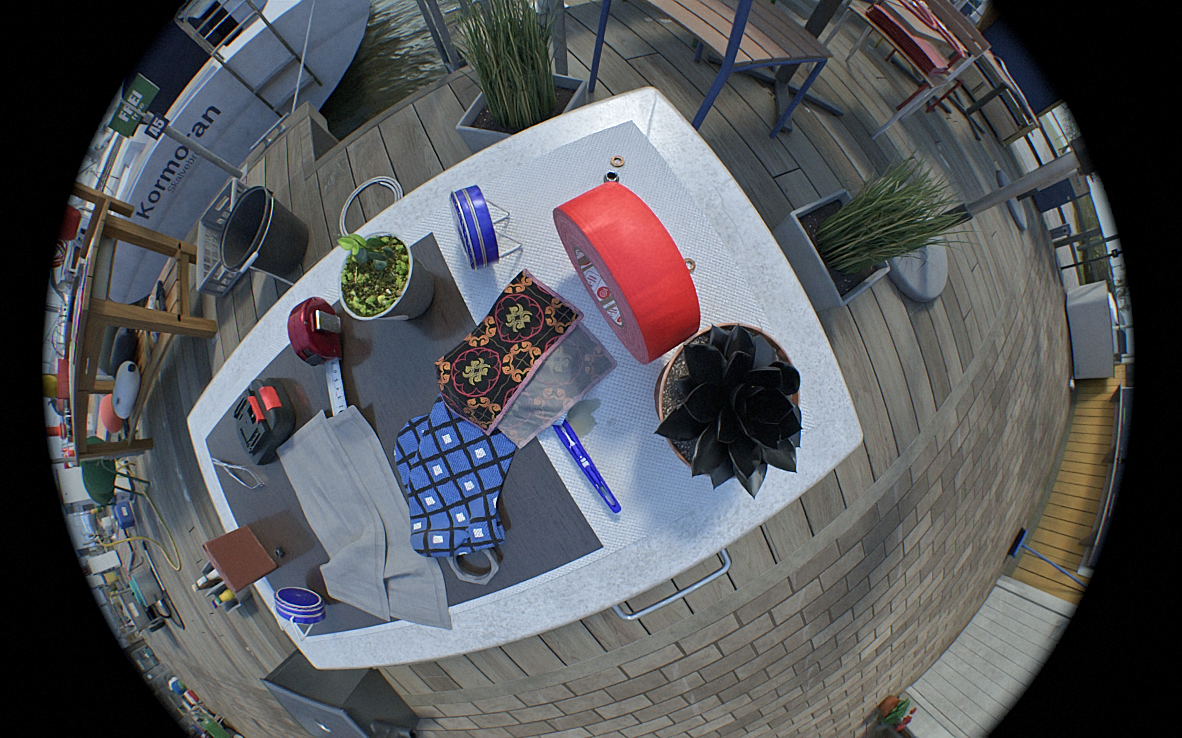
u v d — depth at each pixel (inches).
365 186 35.66
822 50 18.41
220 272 34.64
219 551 9.46
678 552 13.21
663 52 36.79
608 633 34.04
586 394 13.33
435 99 36.36
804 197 36.01
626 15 37.17
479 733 33.03
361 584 12.62
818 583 34.31
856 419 13.52
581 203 8.77
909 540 34.41
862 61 37.70
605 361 13.32
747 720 33.22
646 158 13.69
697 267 13.52
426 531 11.99
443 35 30.58
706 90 36.52
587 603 13.11
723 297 13.49
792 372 8.84
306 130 36.35
